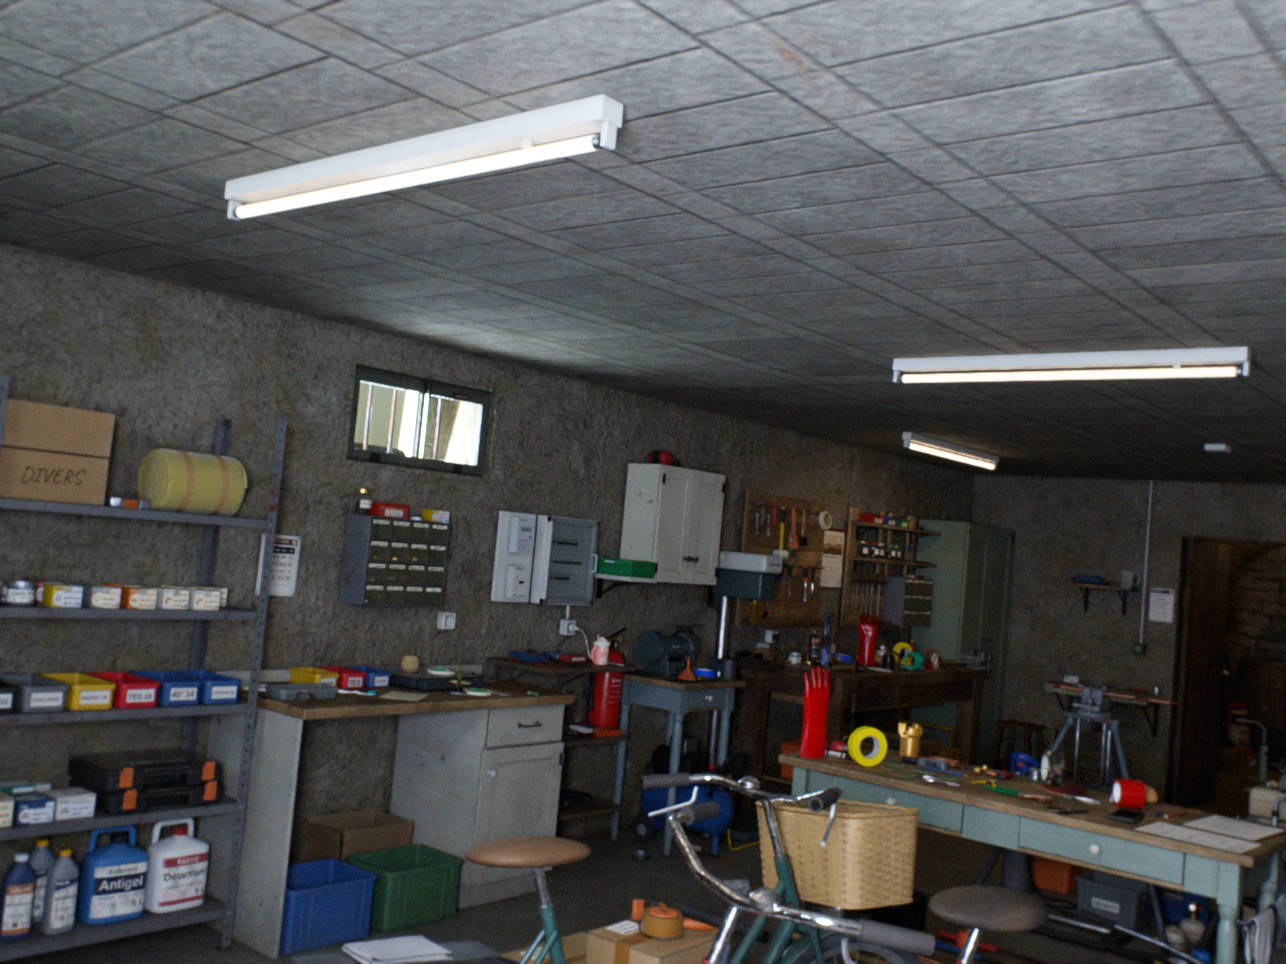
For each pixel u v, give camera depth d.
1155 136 2.094
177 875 4.067
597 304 4.032
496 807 4.876
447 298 4.165
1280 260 2.783
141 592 3.906
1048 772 4.197
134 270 4.172
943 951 4.260
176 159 2.775
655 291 3.742
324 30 1.961
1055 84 1.913
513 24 1.872
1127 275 3.040
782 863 2.671
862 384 5.285
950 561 8.596
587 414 6.055
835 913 2.726
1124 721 5.481
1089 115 2.027
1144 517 8.615
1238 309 3.291
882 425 6.754
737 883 1.954
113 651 4.230
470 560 5.491
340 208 3.082
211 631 4.517
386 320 4.736
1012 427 6.316
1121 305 3.368
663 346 4.757
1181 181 2.310
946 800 4.011
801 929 2.666
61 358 4.063
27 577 3.995
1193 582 8.464
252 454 4.619
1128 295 3.246
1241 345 3.755
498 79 2.105
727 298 3.749
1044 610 9.016
